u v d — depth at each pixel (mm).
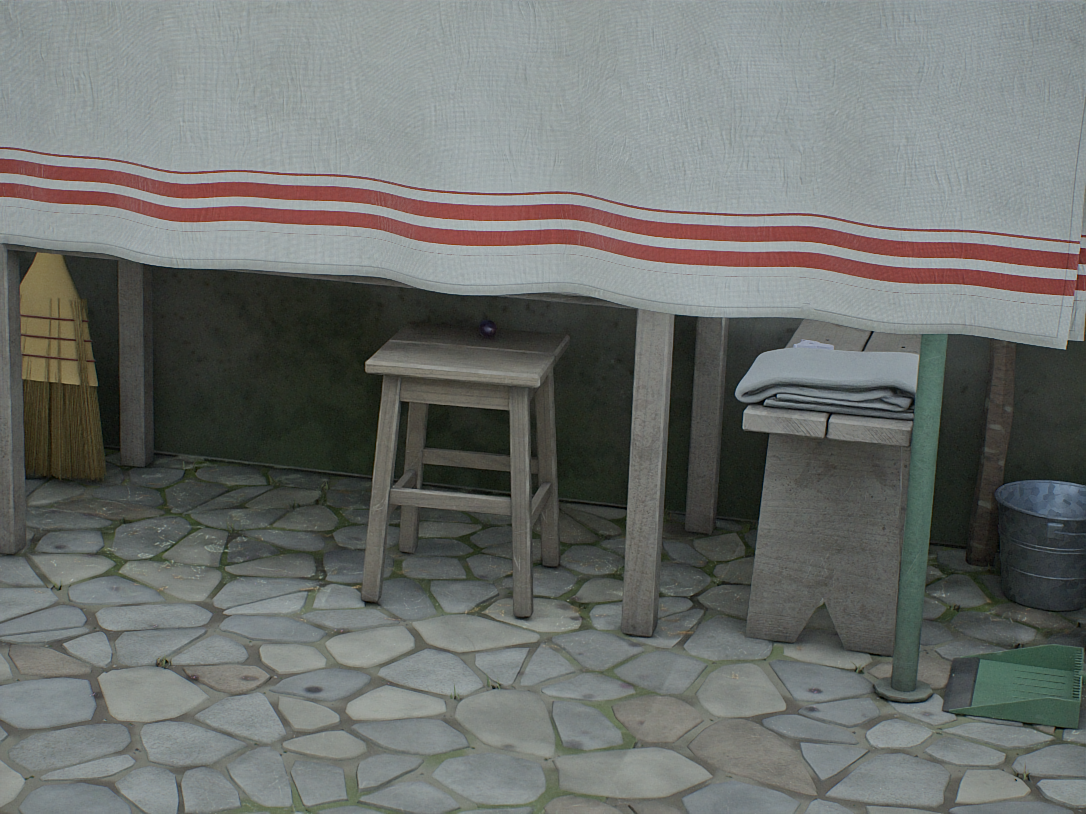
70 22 2507
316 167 2496
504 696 3641
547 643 3882
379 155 2465
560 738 3498
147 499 4540
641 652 3857
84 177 2558
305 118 2483
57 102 2535
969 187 2310
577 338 4541
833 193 2366
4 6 2533
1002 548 4158
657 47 2337
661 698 3657
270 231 2529
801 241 2396
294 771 3344
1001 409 4230
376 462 3957
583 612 4033
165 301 4749
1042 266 2309
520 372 3857
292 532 4381
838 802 3318
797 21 2321
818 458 3816
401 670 3729
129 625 3880
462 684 3683
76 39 2512
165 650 3772
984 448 4269
